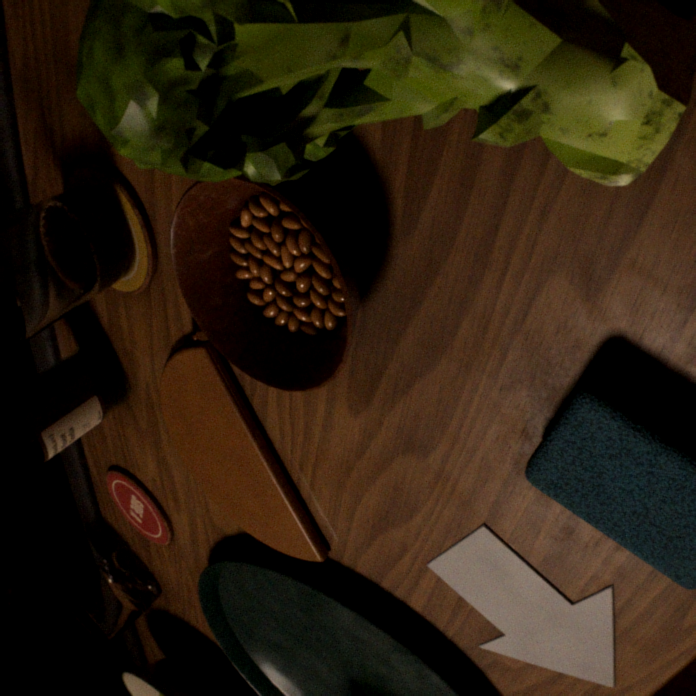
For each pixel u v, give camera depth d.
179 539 0.630
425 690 0.493
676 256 0.225
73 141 0.404
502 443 0.321
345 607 0.452
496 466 0.331
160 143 0.149
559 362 0.278
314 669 0.598
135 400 0.530
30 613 1.998
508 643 0.400
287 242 0.319
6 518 1.928
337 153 0.291
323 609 0.516
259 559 0.514
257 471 0.447
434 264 0.291
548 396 0.290
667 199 0.217
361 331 0.338
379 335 0.332
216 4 0.122
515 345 0.287
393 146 0.272
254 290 0.356
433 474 0.362
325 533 0.460
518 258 0.265
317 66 0.164
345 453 0.398
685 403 0.251
